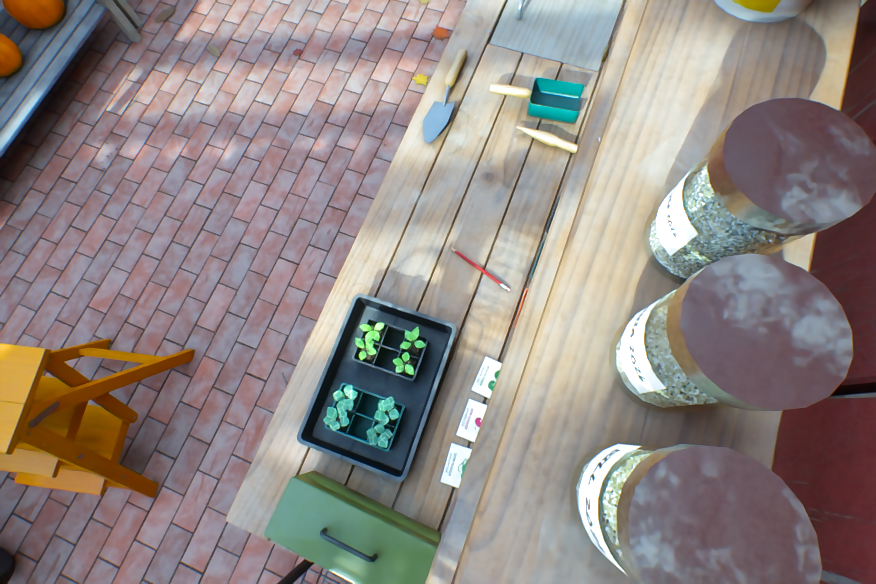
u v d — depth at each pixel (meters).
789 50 0.357
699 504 0.178
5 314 2.051
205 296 2.013
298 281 2.006
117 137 2.292
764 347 0.194
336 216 2.086
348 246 2.039
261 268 2.035
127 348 1.967
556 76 1.203
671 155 0.338
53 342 1.997
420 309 1.041
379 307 1.025
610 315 0.306
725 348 0.195
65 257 2.114
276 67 2.357
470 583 0.266
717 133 0.340
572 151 1.117
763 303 0.199
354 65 2.329
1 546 1.768
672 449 0.189
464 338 1.016
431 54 2.316
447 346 0.963
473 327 1.022
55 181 2.241
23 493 1.824
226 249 2.073
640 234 0.321
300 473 0.955
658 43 0.367
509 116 1.174
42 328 2.019
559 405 0.292
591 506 0.229
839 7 0.365
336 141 2.204
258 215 2.113
